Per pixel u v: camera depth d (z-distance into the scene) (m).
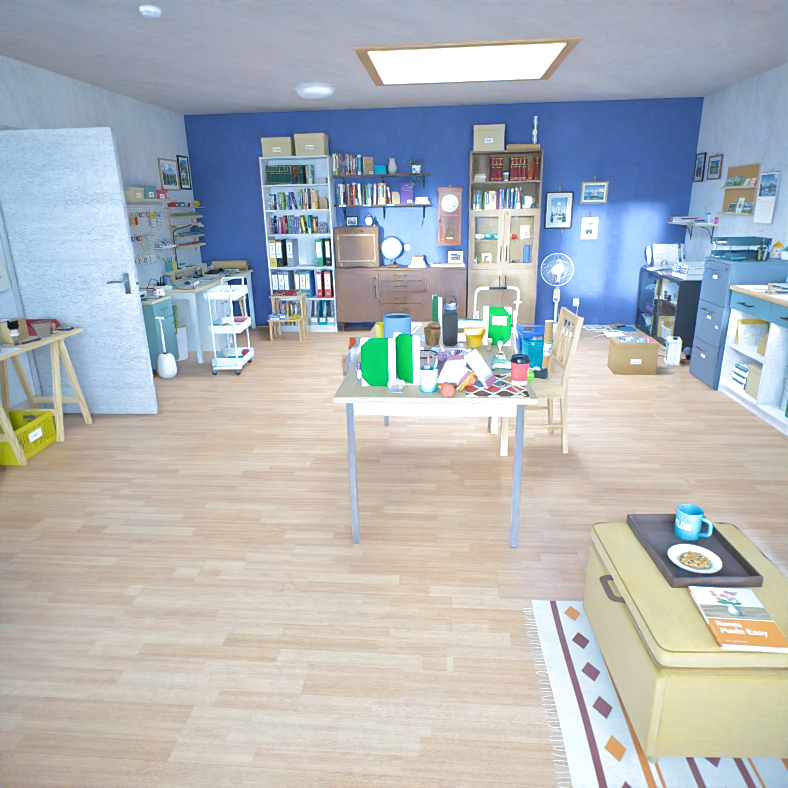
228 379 5.263
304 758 1.646
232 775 1.601
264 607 2.268
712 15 3.456
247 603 2.293
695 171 6.427
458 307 6.842
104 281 4.098
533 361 5.215
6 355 3.341
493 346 3.196
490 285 6.772
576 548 2.608
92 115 5.032
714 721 1.511
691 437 3.782
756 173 5.187
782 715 1.498
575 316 3.377
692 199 6.554
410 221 6.943
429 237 6.983
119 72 4.585
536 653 2.009
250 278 7.241
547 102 6.421
